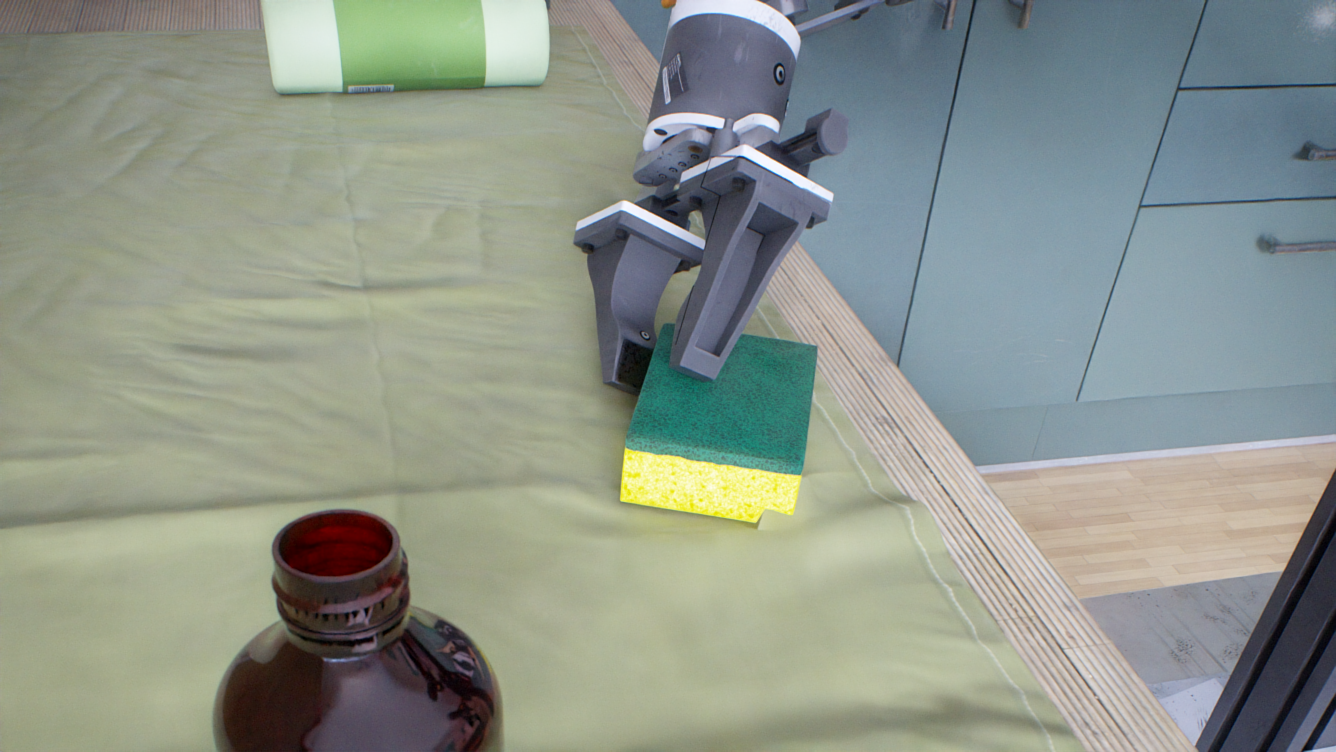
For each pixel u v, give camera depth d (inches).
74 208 27.43
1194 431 79.85
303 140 31.05
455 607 17.94
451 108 33.24
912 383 69.47
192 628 17.32
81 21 37.41
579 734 16.16
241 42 36.54
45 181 28.44
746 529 19.37
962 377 69.94
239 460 20.46
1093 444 78.72
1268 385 75.30
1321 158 63.58
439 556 18.80
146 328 23.57
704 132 19.60
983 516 20.32
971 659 17.62
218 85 33.71
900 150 60.10
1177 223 66.25
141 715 16.03
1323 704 27.59
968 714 16.71
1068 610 18.60
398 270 25.91
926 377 69.41
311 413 21.63
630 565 18.73
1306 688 27.62
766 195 18.60
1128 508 76.02
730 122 19.05
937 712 16.71
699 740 16.10
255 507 19.02
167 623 17.37
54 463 20.15
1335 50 61.54
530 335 24.09
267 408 21.68
